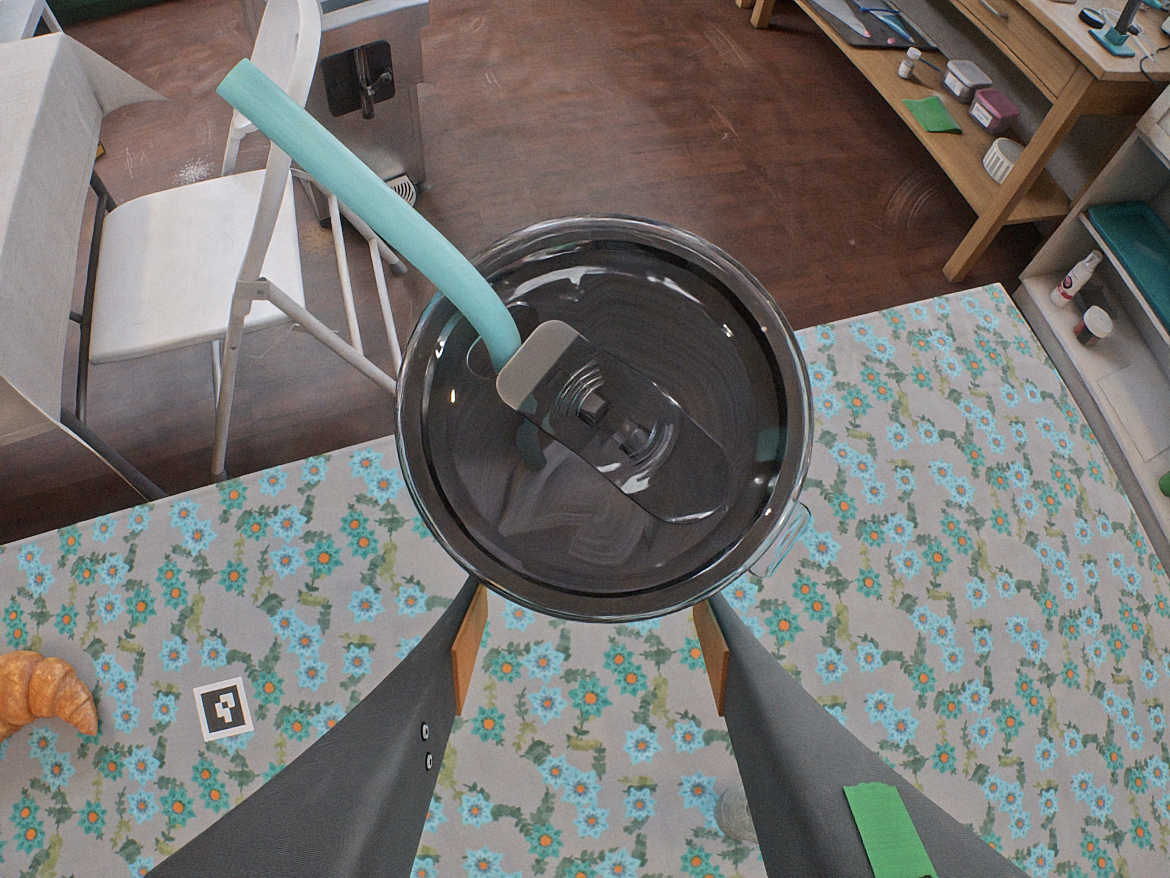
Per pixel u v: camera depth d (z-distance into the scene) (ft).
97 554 1.792
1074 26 3.976
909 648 1.902
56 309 2.875
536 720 1.736
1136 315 5.656
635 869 1.576
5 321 2.375
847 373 2.330
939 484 2.164
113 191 5.759
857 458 2.179
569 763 1.692
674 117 6.757
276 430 4.791
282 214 3.923
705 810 1.659
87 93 3.495
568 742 1.717
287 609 1.799
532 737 1.715
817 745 0.330
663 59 7.256
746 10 8.047
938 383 2.354
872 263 6.082
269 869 0.229
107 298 3.484
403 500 1.979
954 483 2.171
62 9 6.855
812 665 1.861
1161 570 2.086
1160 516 4.719
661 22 7.656
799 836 0.273
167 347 3.410
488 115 6.522
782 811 0.301
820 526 2.059
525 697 1.761
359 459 2.023
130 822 1.465
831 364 2.340
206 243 3.775
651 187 6.227
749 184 6.387
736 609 1.921
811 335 2.389
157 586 1.777
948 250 6.306
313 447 4.761
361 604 1.830
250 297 3.159
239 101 0.335
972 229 5.609
